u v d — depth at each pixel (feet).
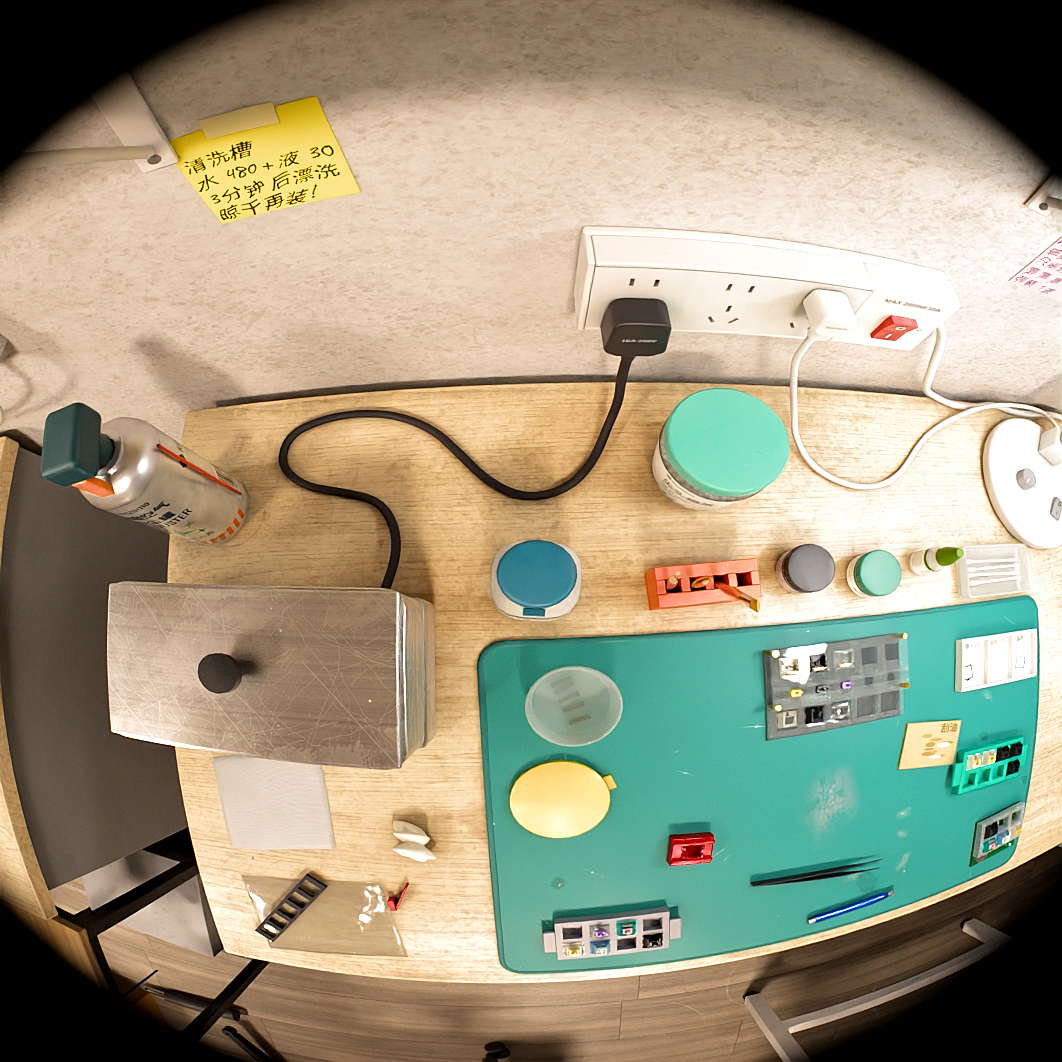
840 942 3.173
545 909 1.201
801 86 0.504
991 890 3.176
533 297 1.158
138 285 0.916
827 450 1.462
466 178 0.769
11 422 1.419
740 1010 3.037
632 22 0.425
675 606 1.268
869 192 0.724
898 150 0.594
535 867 1.229
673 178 0.766
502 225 0.905
